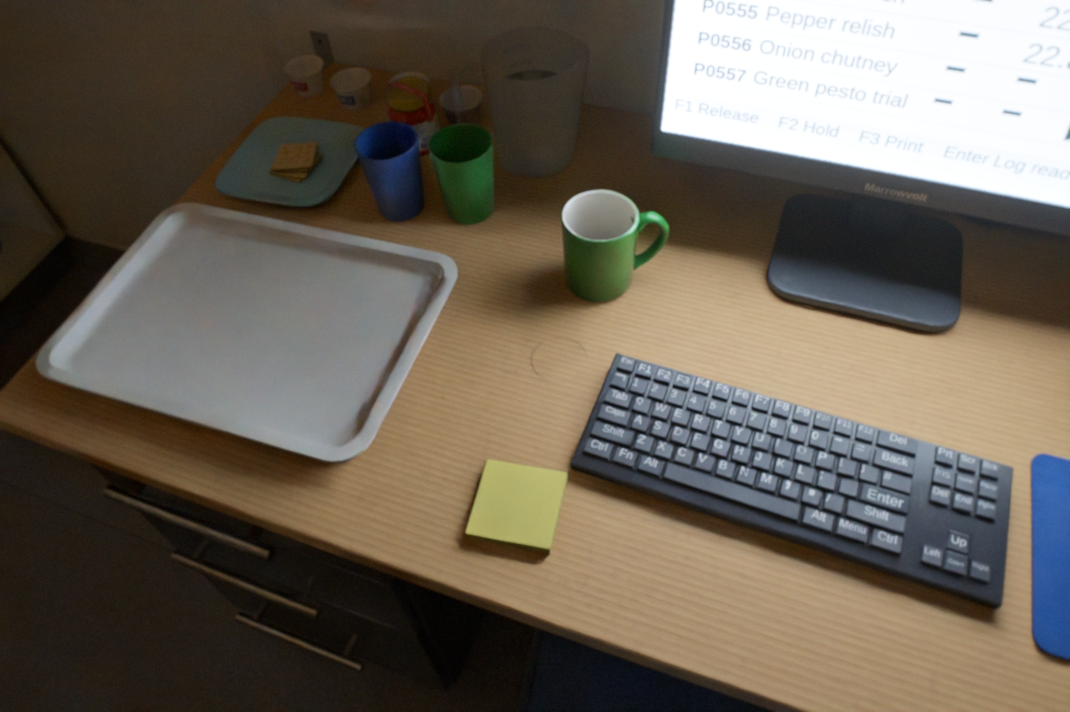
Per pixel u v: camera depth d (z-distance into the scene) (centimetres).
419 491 71.4
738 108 75.1
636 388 74.4
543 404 76.6
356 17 110.5
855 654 60.2
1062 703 56.9
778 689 59.0
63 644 137.8
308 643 114.4
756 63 71.3
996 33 62.1
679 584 64.6
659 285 85.4
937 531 64.3
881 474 67.6
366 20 110.3
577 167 98.7
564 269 84.4
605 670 85.4
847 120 72.0
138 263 90.9
